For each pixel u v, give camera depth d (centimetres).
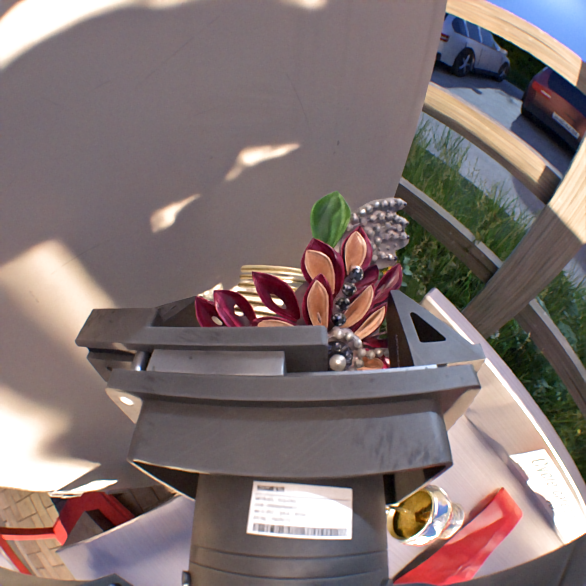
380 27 8.7
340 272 12.7
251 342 8.2
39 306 8.6
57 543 60.4
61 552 14.2
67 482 20.7
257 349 8.2
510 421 19.7
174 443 6.3
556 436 16.0
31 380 10.2
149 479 41.8
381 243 13.1
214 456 6.0
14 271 6.8
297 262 20.5
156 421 6.7
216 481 6.3
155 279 12.6
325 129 12.5
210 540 5.0
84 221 8.1
